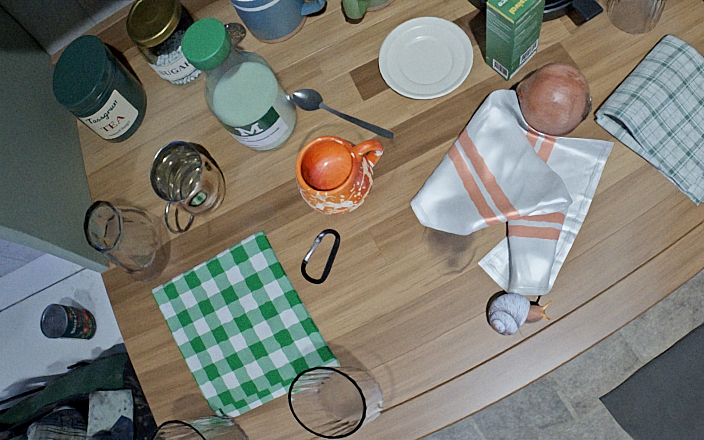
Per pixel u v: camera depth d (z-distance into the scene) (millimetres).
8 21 468
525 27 549
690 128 581
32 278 832
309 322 483
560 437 1146
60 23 541
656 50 624
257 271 507
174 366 449
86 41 519
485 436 1150
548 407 1189
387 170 569
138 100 576
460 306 502
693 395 1179
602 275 516
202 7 666
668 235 535
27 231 363
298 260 519
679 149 572
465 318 496
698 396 1176
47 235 393
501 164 556
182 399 430
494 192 545
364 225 540
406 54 630
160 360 450
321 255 523
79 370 618
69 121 559
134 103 567
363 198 521
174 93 607
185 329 468
